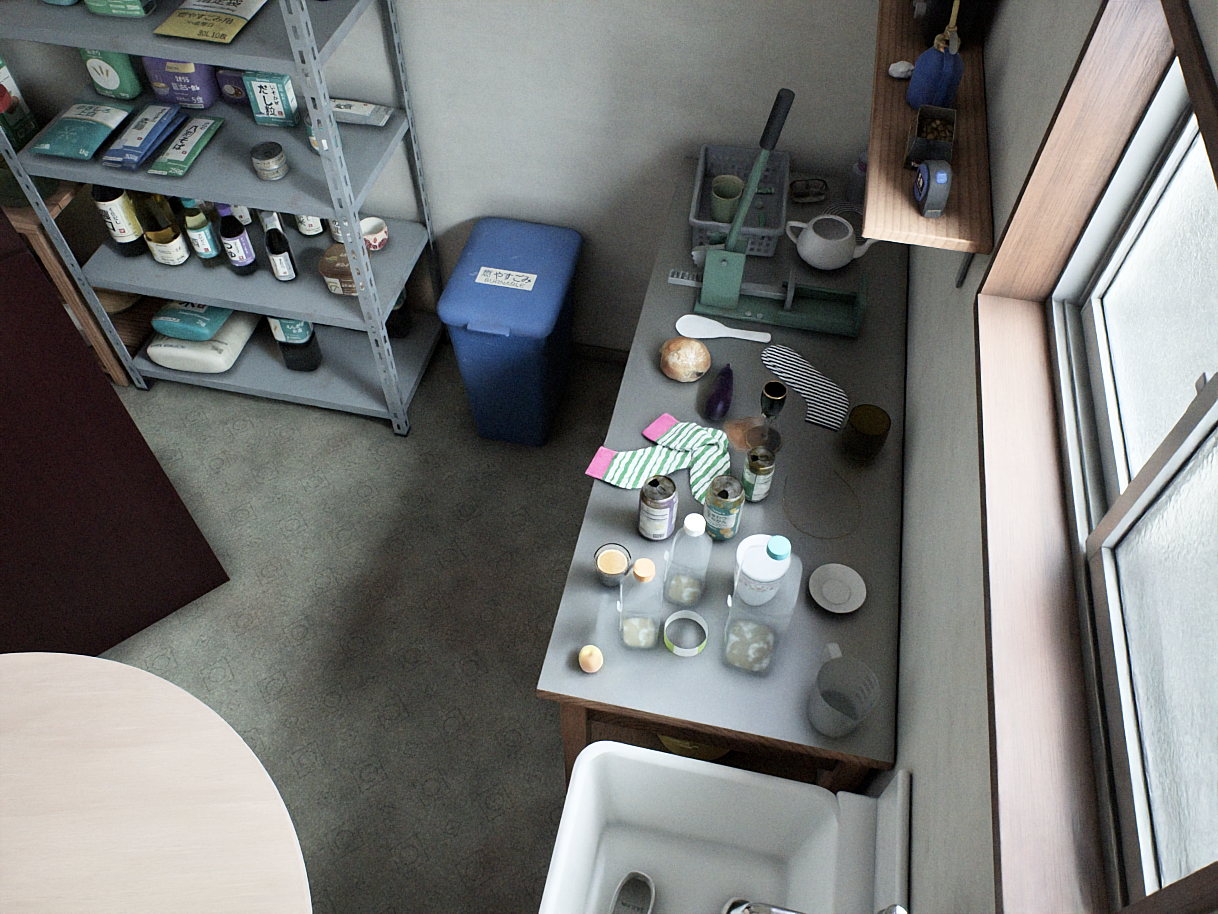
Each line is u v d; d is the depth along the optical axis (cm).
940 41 148.8
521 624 242.1
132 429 198.1
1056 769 93.7
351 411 276.2
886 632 152.8
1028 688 99.0
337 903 201.0
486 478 270.7
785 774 196.5
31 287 164.9
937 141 142.0
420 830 210.4
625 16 209.9
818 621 153.9
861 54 205.3
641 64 218.1
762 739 142.8
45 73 257.4
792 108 218.6
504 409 265.2
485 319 233.9
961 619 119.5
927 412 162.2
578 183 248.1
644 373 187.5
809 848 147.6
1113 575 101.1
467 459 274.9
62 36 194.0
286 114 232.3
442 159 251.5
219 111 239.4
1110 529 101.5
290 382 279.4
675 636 152.0
